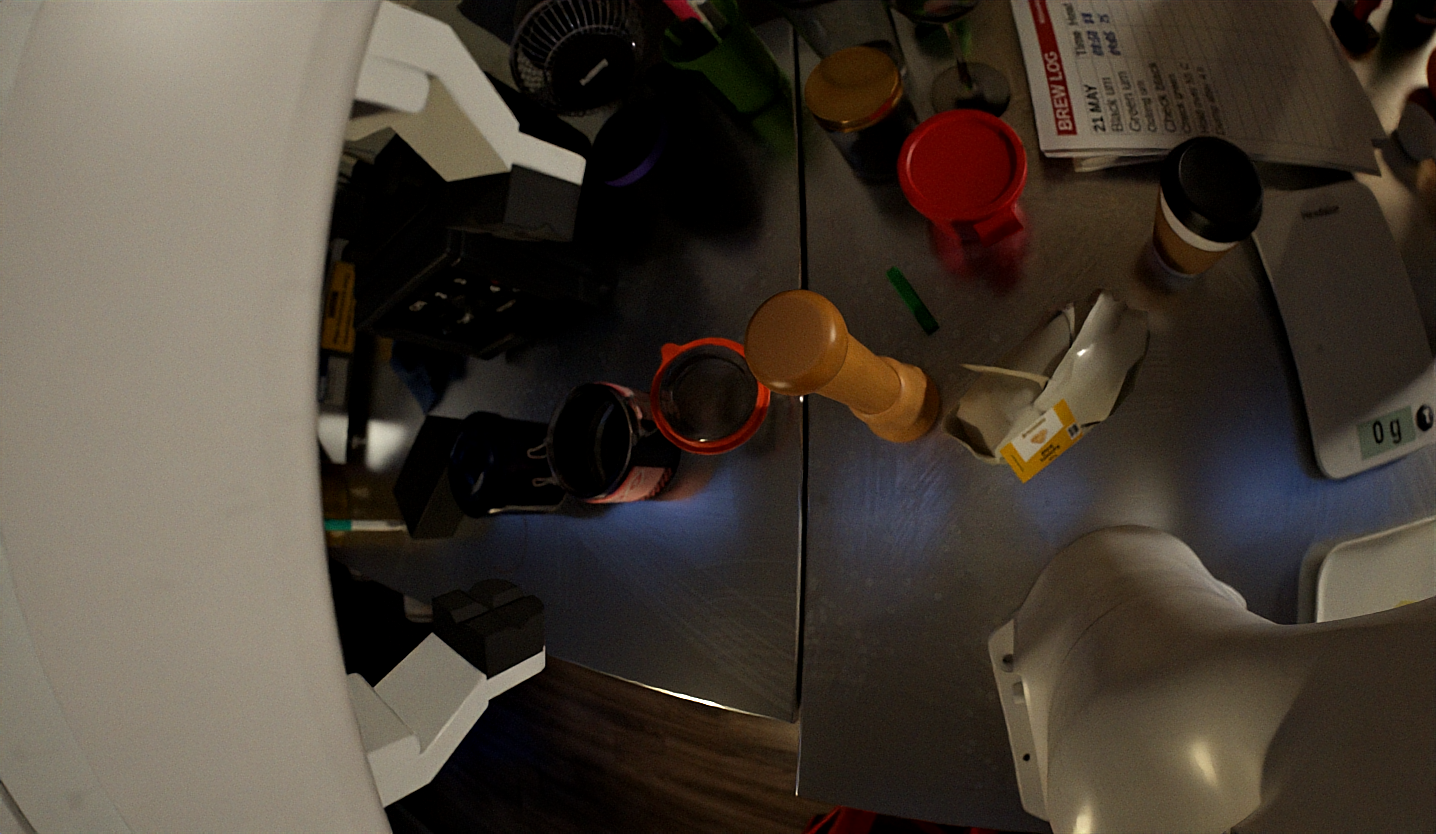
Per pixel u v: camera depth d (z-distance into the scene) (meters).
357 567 0.838
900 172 0.347
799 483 0.427
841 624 0.393
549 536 0.565
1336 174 0.213
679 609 0.469
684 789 1.331
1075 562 0.289
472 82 0.061
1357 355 0.199
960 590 0.352
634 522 0.506
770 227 0.468
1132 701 0.116
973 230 0.348
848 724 0.378
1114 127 0.299
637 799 1.408
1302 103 0.210
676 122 0.529
